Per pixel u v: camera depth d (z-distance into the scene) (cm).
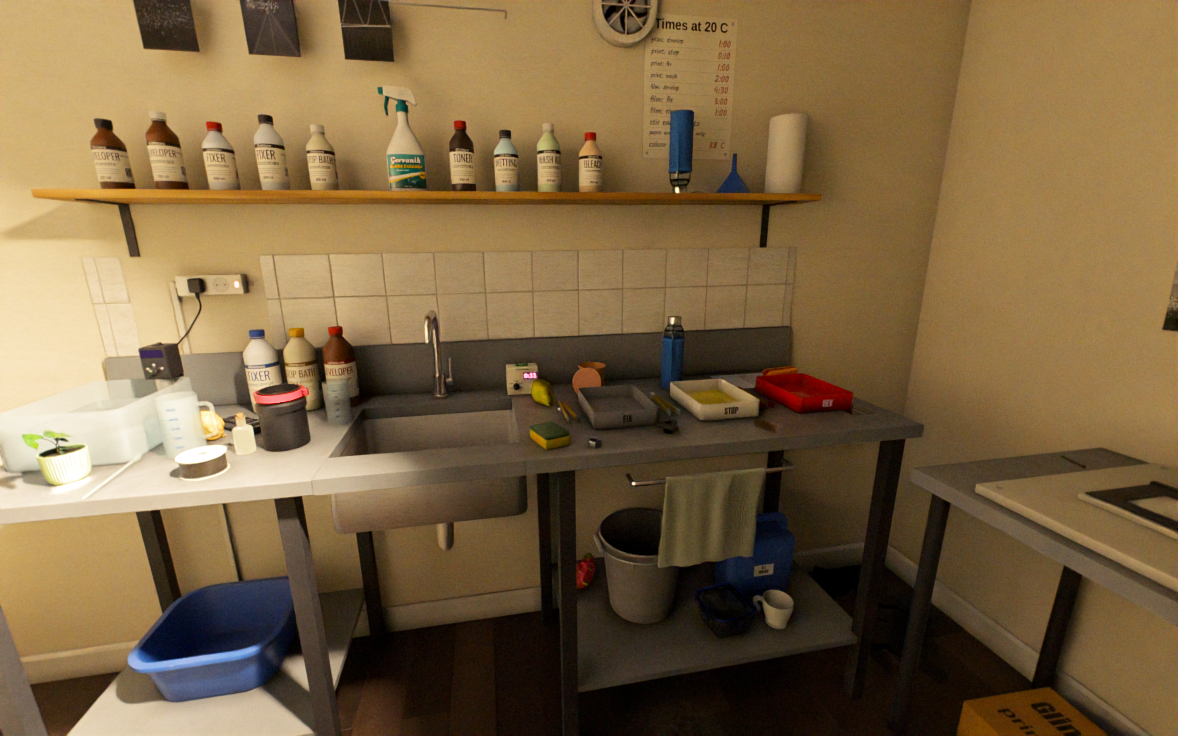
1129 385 130.0
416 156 135.0
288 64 134.2
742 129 161.2
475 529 178.7
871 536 139.5
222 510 158.9
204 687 128.5
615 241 162.5
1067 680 147.3
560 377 168.2
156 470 106.5
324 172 131.4
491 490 119.7
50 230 133.4
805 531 207.2
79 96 127.6
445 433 152.4
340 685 159.2
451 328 159.0
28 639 158.9
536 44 144.1
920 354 192.1
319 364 152.7
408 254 151.2
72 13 123.3
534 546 185.0
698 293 171.7
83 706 153.1
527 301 161.5
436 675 162.5
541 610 186.7
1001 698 138.2
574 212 157.8
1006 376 160.7
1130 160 127.2
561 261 160.3
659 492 189.3
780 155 152.7
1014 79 153.2
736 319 176.9
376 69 138.2
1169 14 118.6
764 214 169.3
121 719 124.5
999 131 158.4
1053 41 142.4
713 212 166.2
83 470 101.7
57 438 100.3
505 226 154.9
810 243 175.5
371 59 133.0
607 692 155.5
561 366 167.3
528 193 136.8
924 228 182.5
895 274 185.0
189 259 141.2
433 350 151.5
